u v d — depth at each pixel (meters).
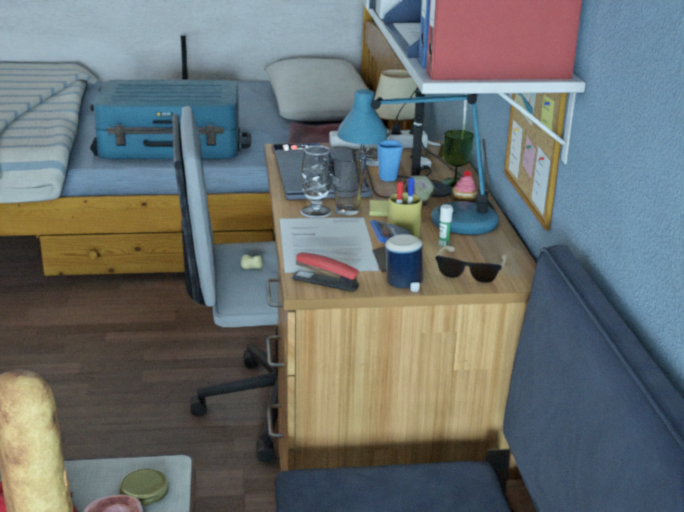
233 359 3.234
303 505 1.934
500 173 2.568
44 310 3.502
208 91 3.728
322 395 2.169
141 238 3.659
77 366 3.172
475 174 2.757
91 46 4.588
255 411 2.969
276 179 2.683
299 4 4.613
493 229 2.403
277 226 2.397
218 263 2.838
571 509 1.674
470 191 2.549
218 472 2.701
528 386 1.914
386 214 2.471
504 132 2.520
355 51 4.740
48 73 4.334
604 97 1.844
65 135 3.662
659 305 1.630
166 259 3.708
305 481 2.002
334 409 2.189
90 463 1.546
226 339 3.350
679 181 1.546
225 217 3.658
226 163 3.659
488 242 2.342
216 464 2.733
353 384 2.166
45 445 1.122
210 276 2.533
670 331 1.592
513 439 1.992
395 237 2.118
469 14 1.874
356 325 2.102
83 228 3.612
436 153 2.908
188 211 2.499
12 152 3.495
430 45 1.930
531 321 1.919
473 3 1.866
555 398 1.773
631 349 1.587
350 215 2.470
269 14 4.618
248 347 3.160
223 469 2.713
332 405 2.184
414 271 2.098
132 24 4.566
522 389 1.947
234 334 3.382
